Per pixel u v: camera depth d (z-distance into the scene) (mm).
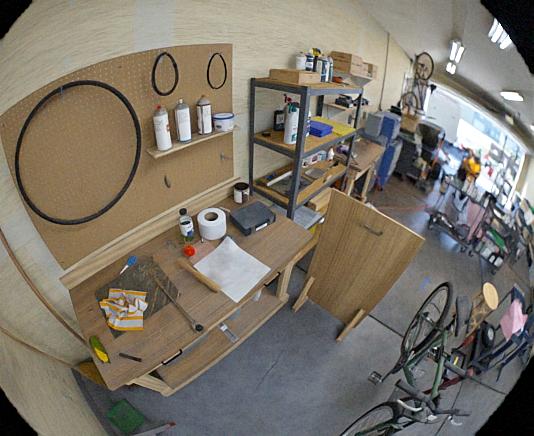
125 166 905
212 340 1412
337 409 1100
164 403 1105
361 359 1419
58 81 455
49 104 476
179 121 914
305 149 1262
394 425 469
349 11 1412
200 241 1231
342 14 1380
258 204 1406
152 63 733
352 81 2118
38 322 718
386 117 2655
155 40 686
